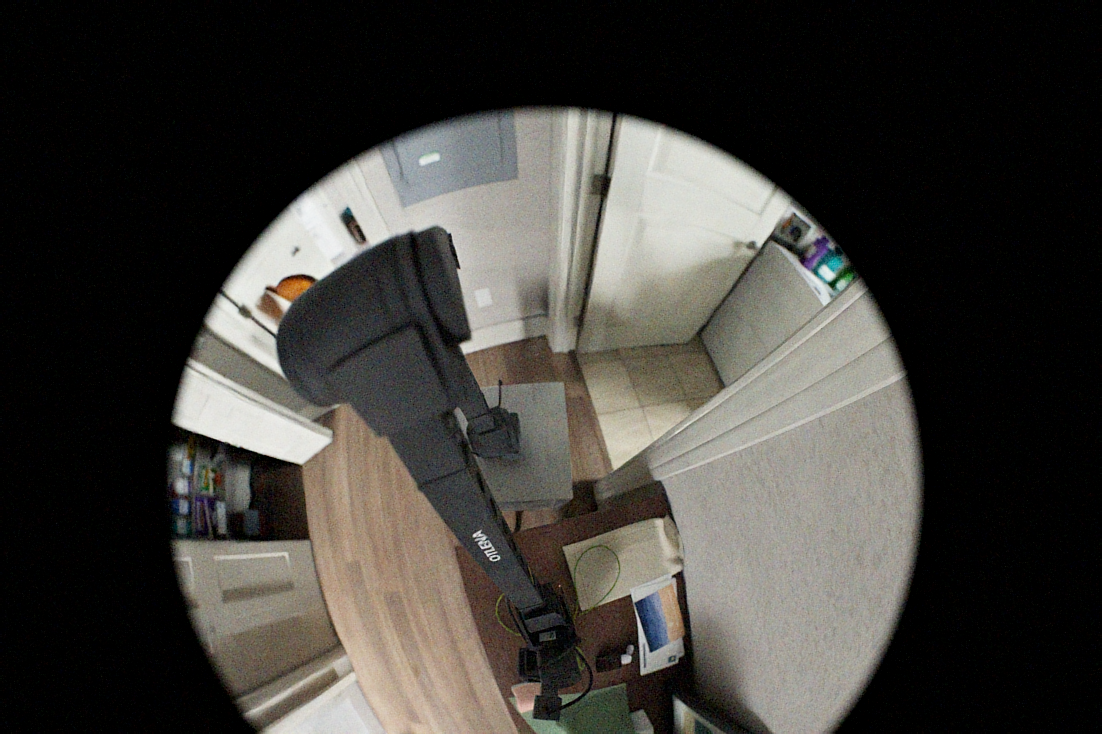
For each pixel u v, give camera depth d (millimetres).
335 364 71
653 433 1345
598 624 516
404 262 57
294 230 535
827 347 103
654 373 1393
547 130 216
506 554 208
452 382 99
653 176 315
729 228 460
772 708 191
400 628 1209
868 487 97
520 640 511
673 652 500
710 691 403
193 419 318
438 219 525
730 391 267
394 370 82
